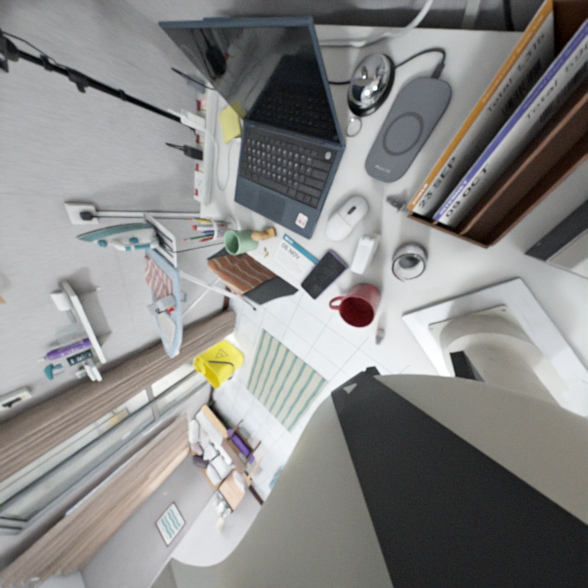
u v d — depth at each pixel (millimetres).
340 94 368
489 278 330
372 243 336
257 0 405
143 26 687
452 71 281
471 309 350
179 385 2410
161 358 1505
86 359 1109
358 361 1408
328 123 328
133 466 2294
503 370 245
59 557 2075
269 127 450
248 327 2120
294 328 1693
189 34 287
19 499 1432
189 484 3929
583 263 199
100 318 1141
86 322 957
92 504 1997
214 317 2046
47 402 1116
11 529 1508
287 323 1726
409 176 348
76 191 780
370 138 363
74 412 1139
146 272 1098
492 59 258
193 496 3818
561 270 282
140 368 1391
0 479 1012
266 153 485
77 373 1169
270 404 2387
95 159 772
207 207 718
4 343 862
